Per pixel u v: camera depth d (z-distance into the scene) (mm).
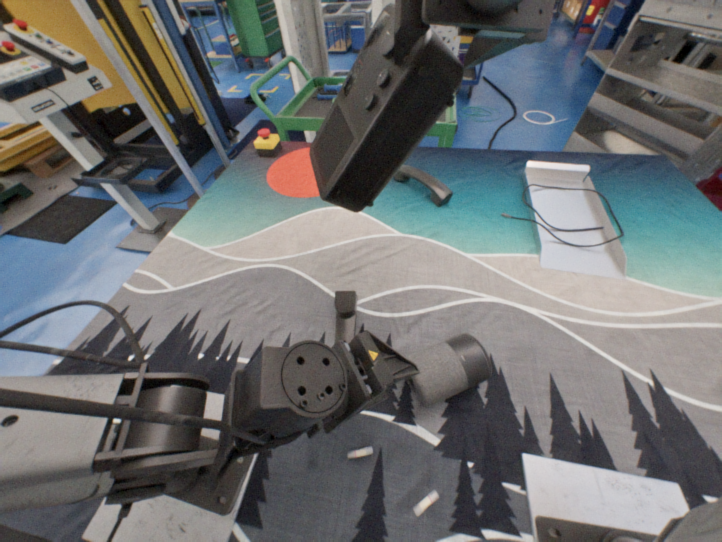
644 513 340
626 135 1774
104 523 361
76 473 173
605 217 662
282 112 1067
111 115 2485
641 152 1639
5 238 1996
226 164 2329
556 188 770
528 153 899
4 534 368
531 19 199
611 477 363
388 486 376
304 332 531
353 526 352
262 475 391
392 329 525
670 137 1310
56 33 2029
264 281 616
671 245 620
